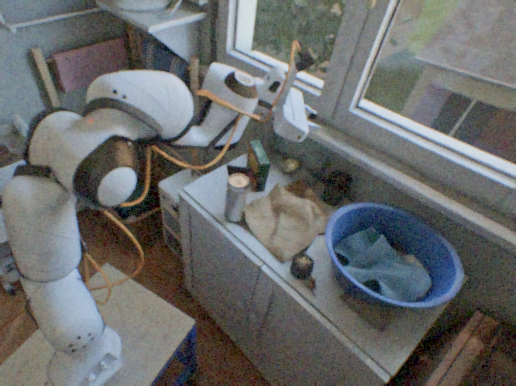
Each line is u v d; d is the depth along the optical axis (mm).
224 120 739
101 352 839
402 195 981
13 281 1653
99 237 1968
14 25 1297
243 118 742
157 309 1020
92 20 1492
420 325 834
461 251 924
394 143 937
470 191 865
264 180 1115
